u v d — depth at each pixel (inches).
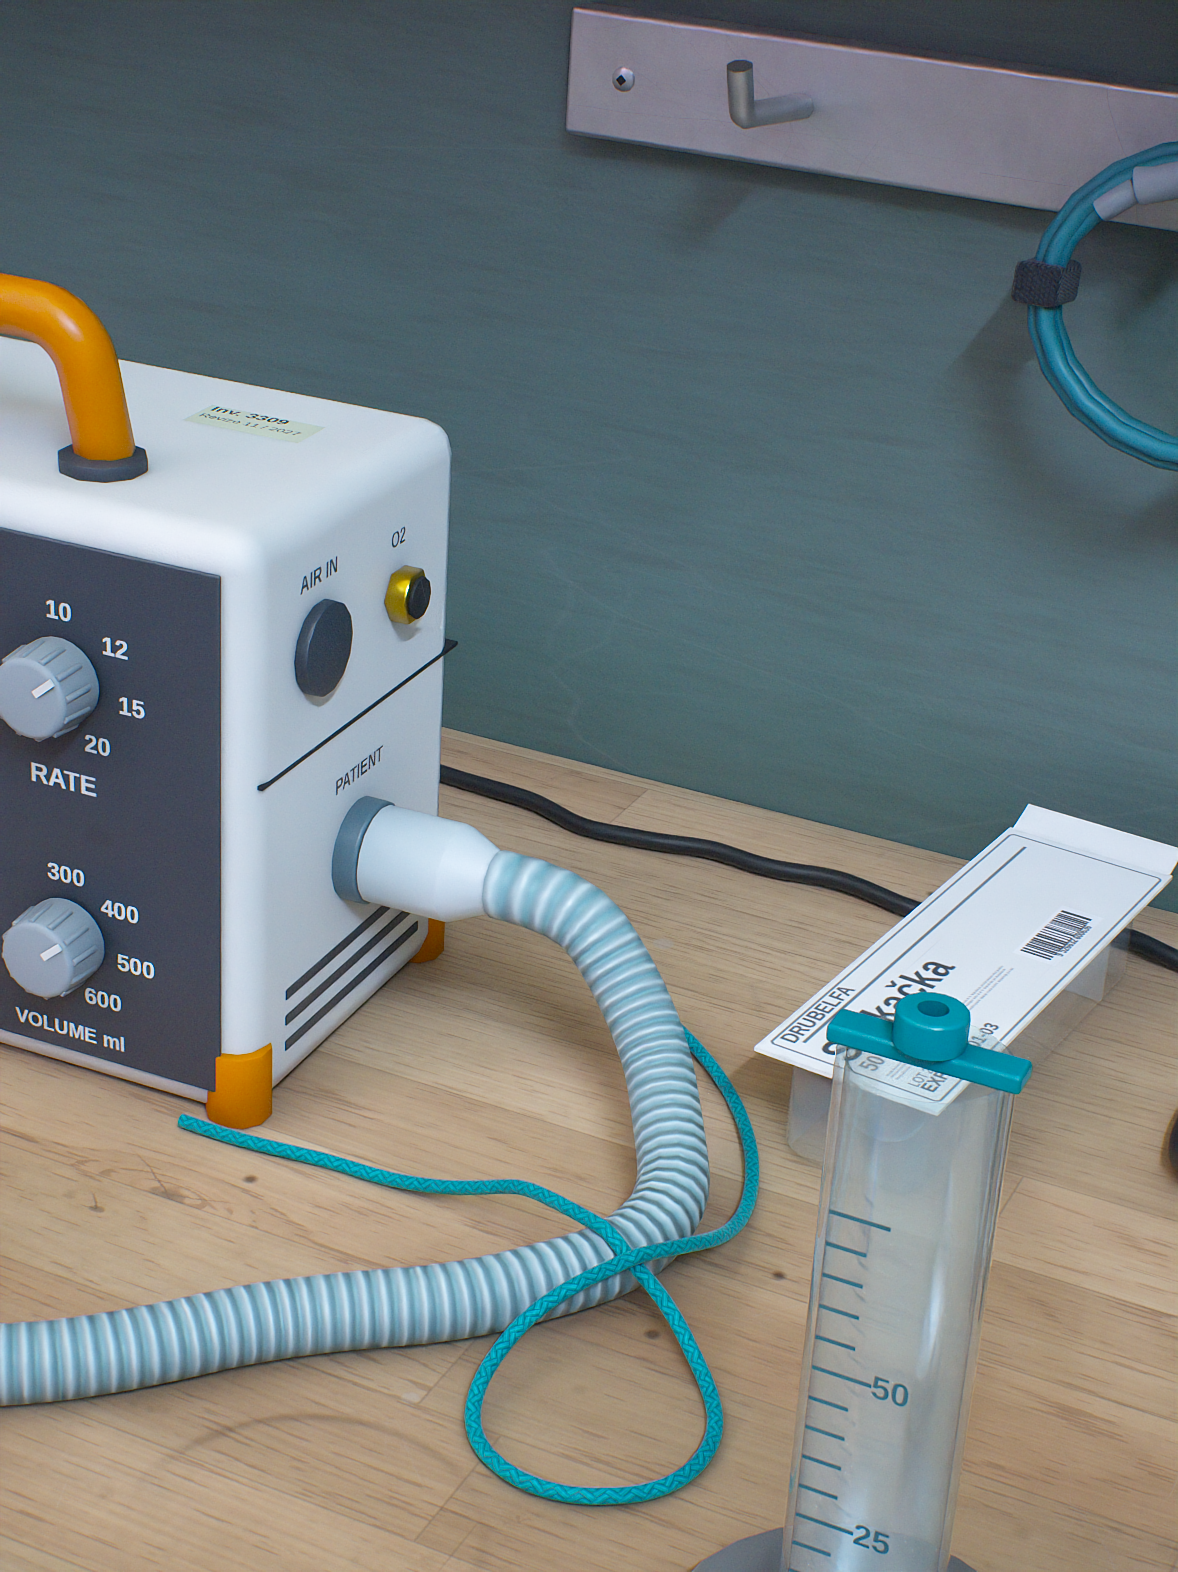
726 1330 26.96
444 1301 26.14
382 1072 30.91
